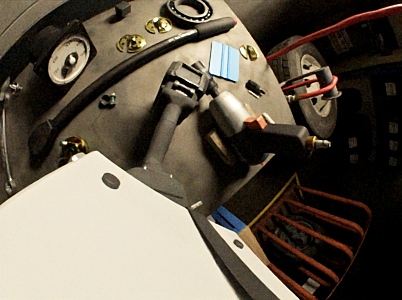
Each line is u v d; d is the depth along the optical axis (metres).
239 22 0.331
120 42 0.222
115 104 0.238
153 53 0.236
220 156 0.328
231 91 0.332
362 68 1.039
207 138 0.305
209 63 0.306
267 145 0.236
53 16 0.095
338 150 1.713
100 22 0.196
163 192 0.087
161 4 0.244
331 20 1.060
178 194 0.094
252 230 1.570
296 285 0.729
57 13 0.097
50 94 0.178
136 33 0.236
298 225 1.242
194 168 0.311
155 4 0.238
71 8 0.115
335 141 1.681
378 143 1.119
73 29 0.111
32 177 0.168
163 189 0.088
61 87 0.170
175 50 0.274
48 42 0.094
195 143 0.308
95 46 0.205
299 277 2.619
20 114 0.143
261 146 0.253
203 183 0.321
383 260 1.395
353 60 1.202
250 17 0.706
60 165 0.202
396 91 0.545
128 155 0.258
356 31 0.654
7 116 0.119
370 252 1.991
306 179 1.966
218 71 0.311
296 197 1.883
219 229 0.067
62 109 0.179
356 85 1.398
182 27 0.273
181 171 0.301
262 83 0.369
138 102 0.258
